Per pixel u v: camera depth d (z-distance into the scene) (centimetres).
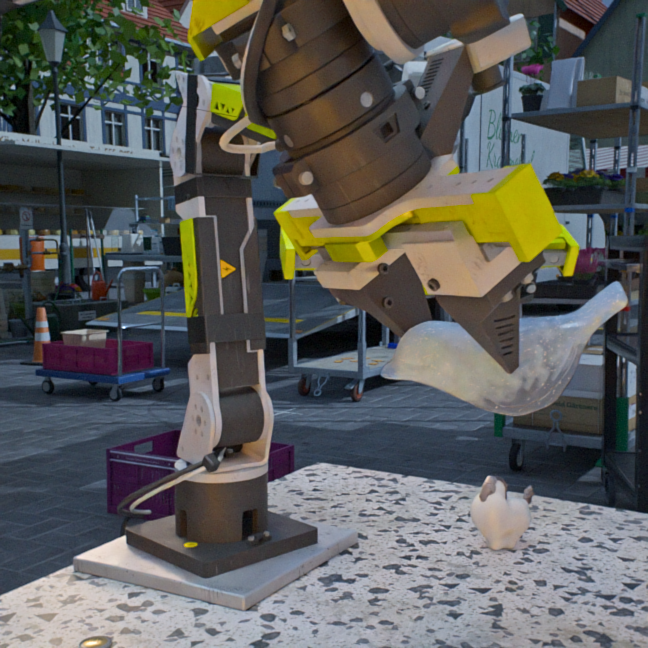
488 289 39.0
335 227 42.7
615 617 81.2
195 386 92.0
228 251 90.5
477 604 83.3
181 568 88.4
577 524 105.9
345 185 41.0
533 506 112.4
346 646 75.0
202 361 90.2
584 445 396.3
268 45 37.5
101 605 83.8
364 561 93.7
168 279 1215.3
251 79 37.9
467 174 39.1
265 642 75.8
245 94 38.8
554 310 1268.4
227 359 90.0
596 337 945.2
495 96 940.2
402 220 41.0
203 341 88.8
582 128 456.8
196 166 88.7
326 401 591.2
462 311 41.5
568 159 1179.2
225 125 81.9
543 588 87.2
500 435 415.6
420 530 103.2
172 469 342.1
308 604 83.2
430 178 41.4
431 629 78.2
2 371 730.1
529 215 36.4
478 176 38.1
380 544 98.7
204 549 89.0
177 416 547.7
